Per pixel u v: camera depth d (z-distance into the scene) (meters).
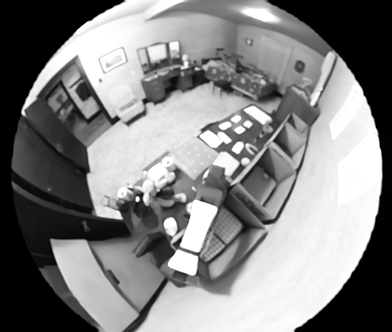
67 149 1.049
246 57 2.380
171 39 1.265
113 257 0.469
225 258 0.438
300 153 0.595
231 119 0.977
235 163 0.757
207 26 1.156
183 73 1.913
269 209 0.512
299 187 0.439
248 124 0.932
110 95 1.515
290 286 0.095
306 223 0.229
